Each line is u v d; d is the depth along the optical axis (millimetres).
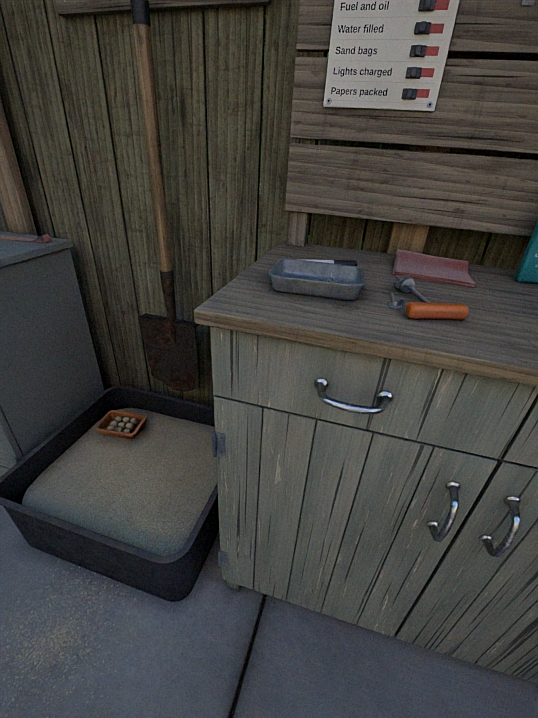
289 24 713
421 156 667
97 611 878
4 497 930
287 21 711
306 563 732
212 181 918
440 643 744
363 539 639
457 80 597
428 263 727
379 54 604
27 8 833
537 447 446
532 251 645
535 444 445
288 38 725
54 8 817
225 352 515
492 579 595
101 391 1365
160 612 885
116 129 922
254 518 704
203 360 1236
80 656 795
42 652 796
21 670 764
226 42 758
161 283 1028
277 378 511
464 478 504
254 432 581
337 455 553
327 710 738
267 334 461
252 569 810
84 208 1075
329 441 543
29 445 1078
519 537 530
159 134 832
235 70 780
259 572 807
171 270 1006
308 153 720
